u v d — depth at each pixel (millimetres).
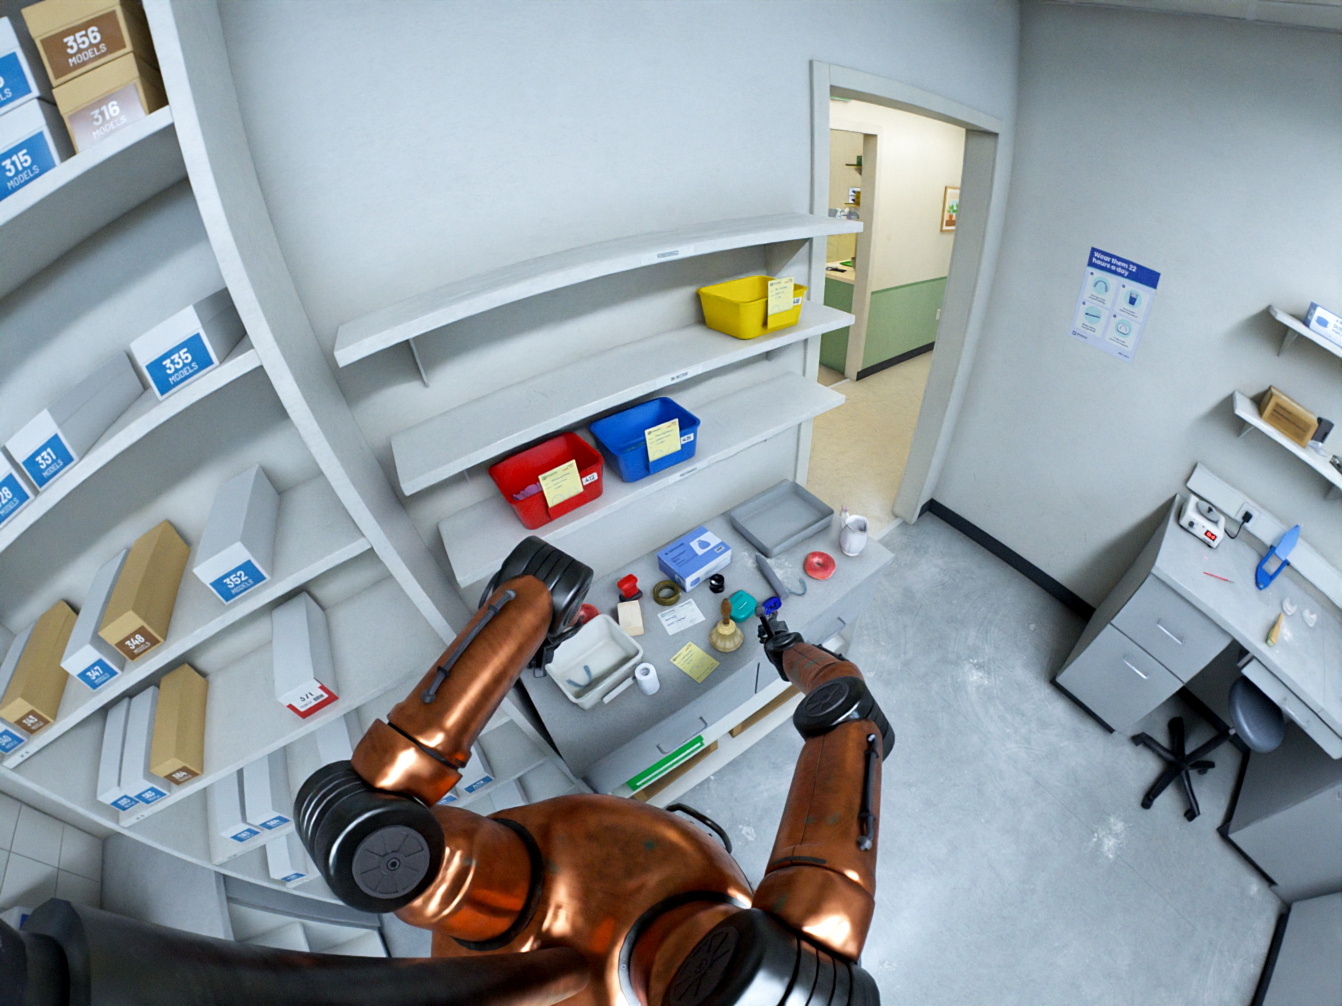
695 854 409
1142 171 880
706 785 1639
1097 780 1356
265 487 589
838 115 2235
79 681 352
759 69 685
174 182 296
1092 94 846
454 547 834
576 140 628
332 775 306
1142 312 1171
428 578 730
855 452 3118
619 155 682
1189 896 841
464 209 605
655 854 405
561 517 870
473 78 478
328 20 297
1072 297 1399
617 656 1087
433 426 743
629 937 333
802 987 186
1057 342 1552
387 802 283
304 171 428
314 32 299
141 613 385
